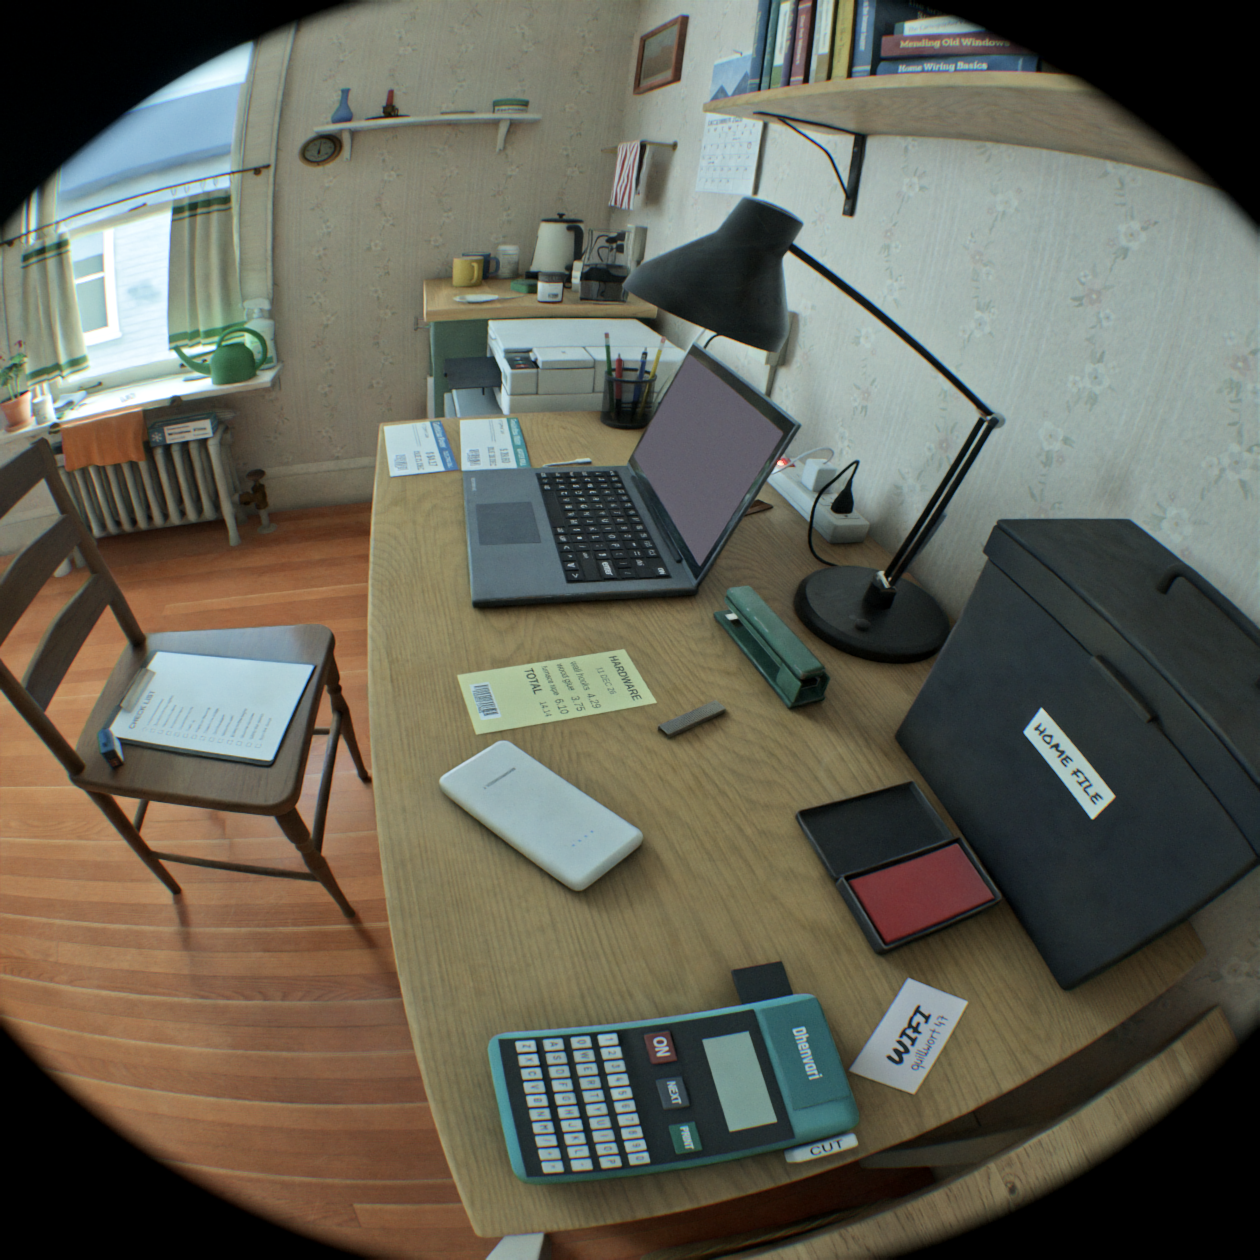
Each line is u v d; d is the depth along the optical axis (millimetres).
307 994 943
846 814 509
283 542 2067
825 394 970
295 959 997
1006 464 655
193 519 1931
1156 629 336
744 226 432
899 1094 313
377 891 1149
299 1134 700
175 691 923
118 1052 719
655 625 688
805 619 704
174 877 1079
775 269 454
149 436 1686
